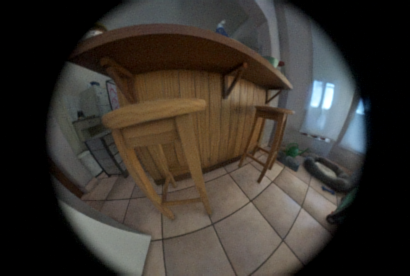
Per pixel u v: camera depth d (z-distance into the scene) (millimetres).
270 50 435
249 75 397
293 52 345
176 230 282
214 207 427
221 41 149
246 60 236
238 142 747
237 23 609
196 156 182
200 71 369
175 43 141
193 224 324
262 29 346
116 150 548
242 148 820
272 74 302
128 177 597
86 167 355
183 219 349
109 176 532
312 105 450
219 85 447
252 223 290
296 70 433
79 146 484
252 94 575
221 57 238
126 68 175
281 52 453
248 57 211
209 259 151
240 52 189
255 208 372
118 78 153
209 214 373
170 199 473
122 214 272
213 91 452
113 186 447
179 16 471
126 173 641
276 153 544
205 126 536
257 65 256
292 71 470
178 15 449
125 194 421
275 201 370
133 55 130
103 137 401
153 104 87
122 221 231
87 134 794
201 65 311
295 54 343
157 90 332
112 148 497
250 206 394
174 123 151
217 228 299
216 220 345
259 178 542
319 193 241
